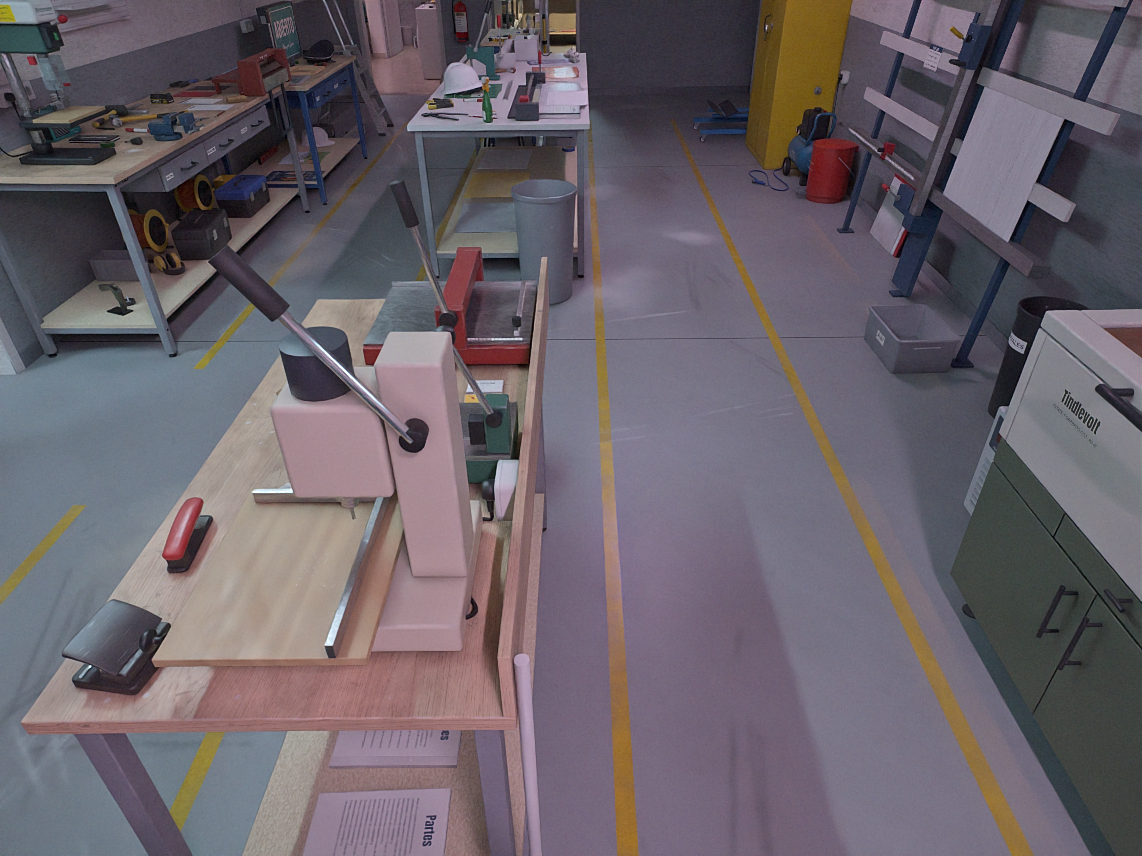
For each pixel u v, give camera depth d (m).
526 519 1.296
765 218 5.511
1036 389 1.910
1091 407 1.710
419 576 1.202
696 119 7.767
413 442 1.011
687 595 2.446
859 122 5.699
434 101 4.579
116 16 4.516
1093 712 1.717
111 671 1.097
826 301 4.306
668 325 4.083
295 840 1.637
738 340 3.925
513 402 1.623
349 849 1.606
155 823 1.296
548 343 3.927
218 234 4.537
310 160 6.310
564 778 1.932
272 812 1.688
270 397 1.808
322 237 5.298
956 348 3.815
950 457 3.052
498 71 5.492
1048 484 1.864
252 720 1.079
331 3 8.437
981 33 3.531
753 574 2.521
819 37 5.999
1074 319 1.827
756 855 1.772
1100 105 3.104
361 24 9.085
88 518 2.811
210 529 1.415
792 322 4.090
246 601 1.131
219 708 1.093
